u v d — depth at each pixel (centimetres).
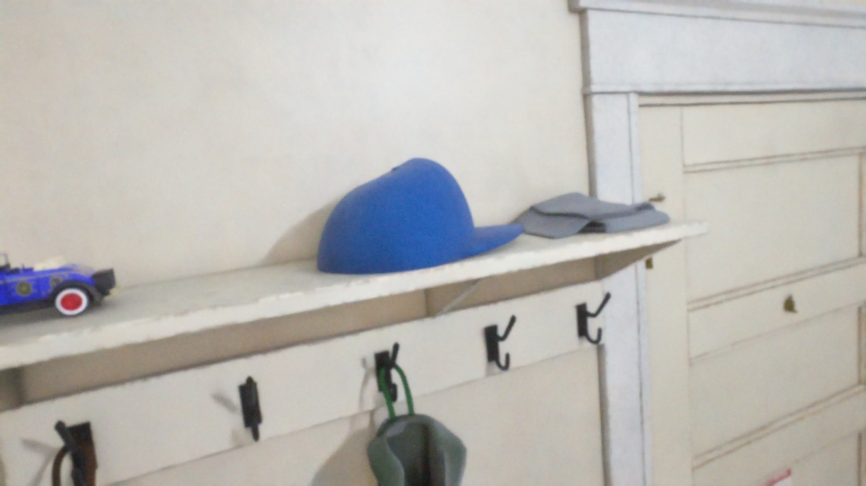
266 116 64.0
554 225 70.7
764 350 114.7
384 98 70.5
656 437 99.7
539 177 82.7
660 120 94.1
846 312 128.2
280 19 63.9
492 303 78.7
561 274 86.1
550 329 83.6
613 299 88.9
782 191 113.4
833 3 106.3
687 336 101.5
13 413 53.6
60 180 55.3
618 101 86.2
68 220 55.9
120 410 57.8
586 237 63.8
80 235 56.4
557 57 82.6
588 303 86.7
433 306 72.8
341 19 67.2
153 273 59.8
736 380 111.2
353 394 69.7
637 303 91.3
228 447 63.1
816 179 118.7
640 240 64.5
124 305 47.4
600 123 84.8
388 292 50.3
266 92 63.8
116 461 58.0
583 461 91.3
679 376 101.3
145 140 58.5
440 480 63.7
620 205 70.4
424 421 66.7
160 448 59.8
